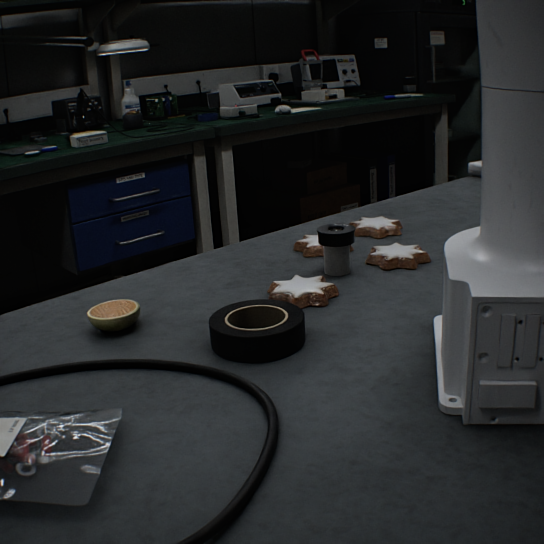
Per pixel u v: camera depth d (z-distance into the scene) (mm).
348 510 288
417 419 356
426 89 2841
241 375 419
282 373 419
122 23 2417
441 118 2637
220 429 361
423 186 2989
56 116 2141
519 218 345
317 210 2643
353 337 461
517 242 350
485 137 357
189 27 2614
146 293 570
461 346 353
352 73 2878
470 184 899
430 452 325
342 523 280
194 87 2613
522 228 346
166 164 1865
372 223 696
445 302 377
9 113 2144
